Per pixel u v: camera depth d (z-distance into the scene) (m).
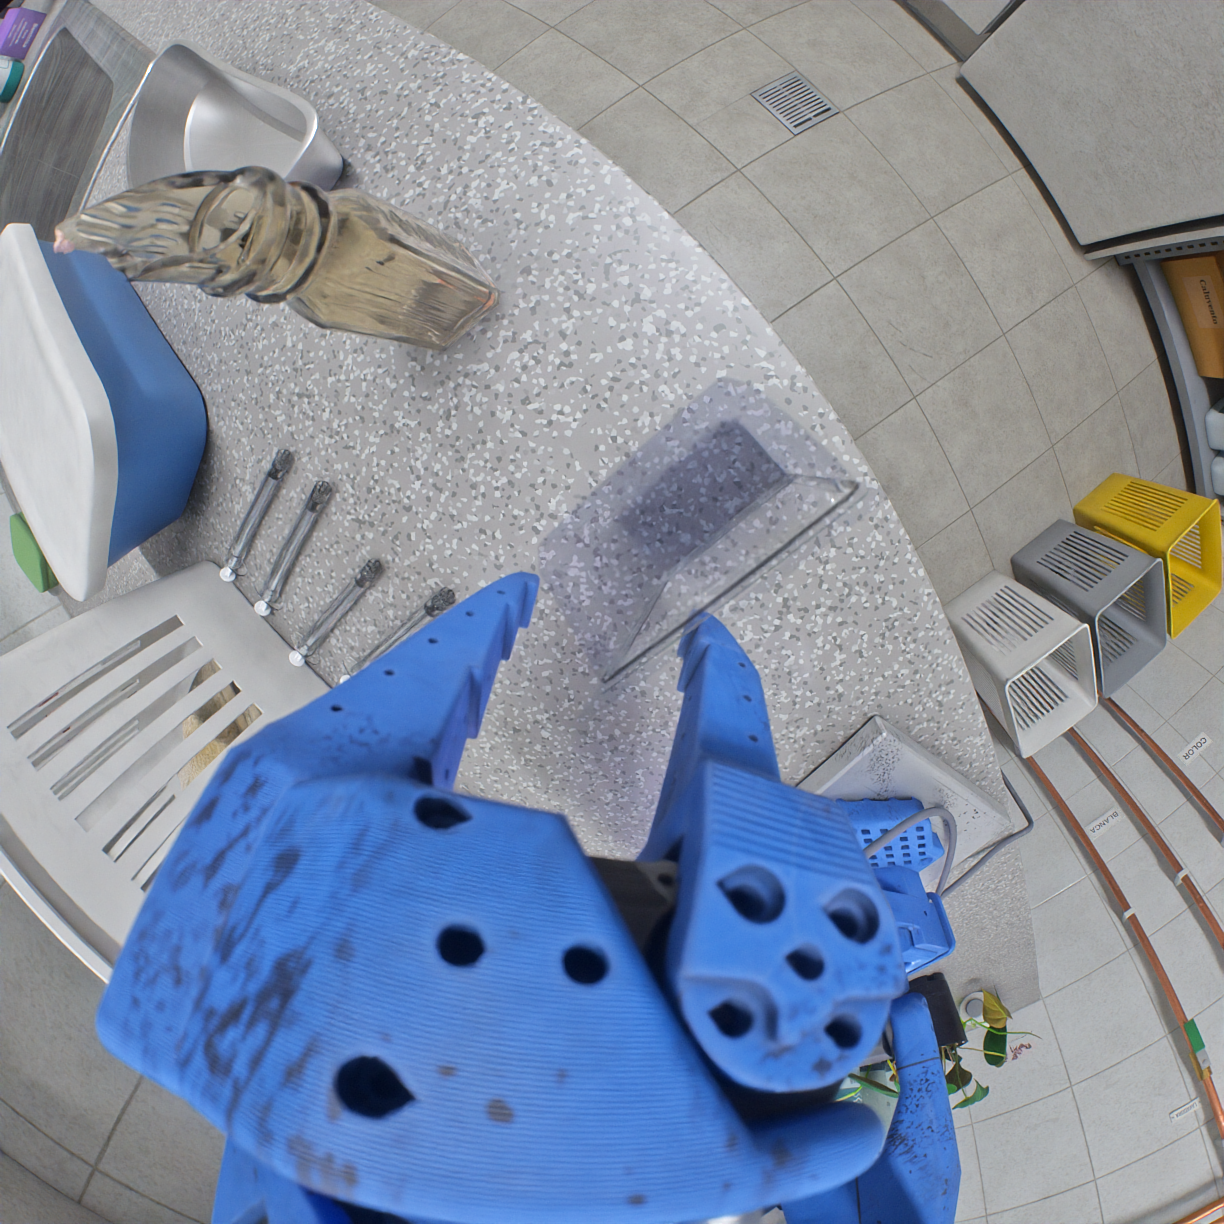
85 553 0.119
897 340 0.804
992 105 0.393
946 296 0.726
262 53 0.066
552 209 0.123
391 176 0.115
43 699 0.092
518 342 0.149
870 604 0.180
